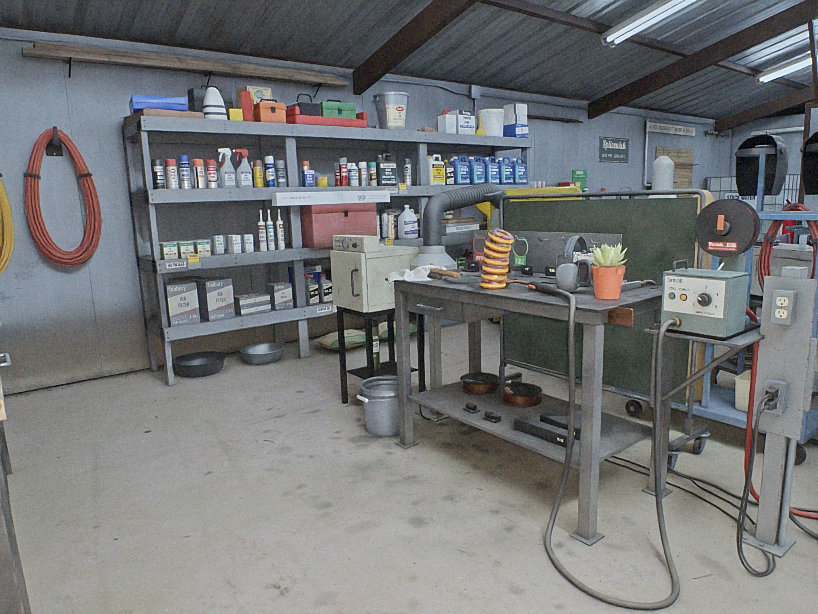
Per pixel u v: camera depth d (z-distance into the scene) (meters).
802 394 1.793
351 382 3.932
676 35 5.829
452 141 5.222
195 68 4.195
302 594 1.796
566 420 2.329
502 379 3.488
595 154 7.546
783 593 1.711
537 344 3.236
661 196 2.877
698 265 2.435
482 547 2.013
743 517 1.807
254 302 4.275
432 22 4.240
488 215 5.400
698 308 1.852
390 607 1.726
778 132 9.261
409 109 5.607
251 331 4.890
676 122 8.713
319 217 4.375
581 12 4.974
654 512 2.193
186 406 3.553
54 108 3.803
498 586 1.804
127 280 4.230
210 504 2.363
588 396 1.936
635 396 2.773
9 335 3.811
